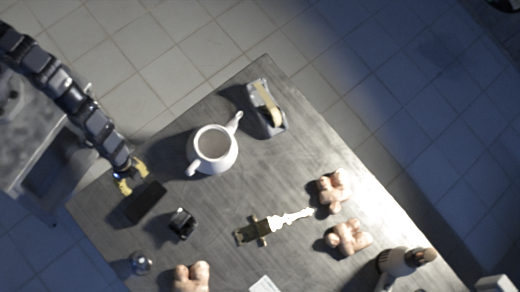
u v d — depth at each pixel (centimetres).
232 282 140.9
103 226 139.4
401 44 262.7
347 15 262.0
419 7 270.9
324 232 148.5
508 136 259.2
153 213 142.5
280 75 159.1
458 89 261.3
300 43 253.5
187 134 149.9
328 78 250.9
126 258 138.2
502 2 239.8
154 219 142.2
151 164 146.0
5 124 149.3
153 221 142.0
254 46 249.3
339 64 253.8
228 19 251.0
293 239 146.6
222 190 147.2
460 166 250.0
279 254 144.9
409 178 244.0
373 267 148.0
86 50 235.9
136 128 230.1
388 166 243.9
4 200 212.5
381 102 252.0
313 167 153.1
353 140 244.5
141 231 140.7
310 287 143.8
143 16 244.7
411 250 132.6
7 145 147.8
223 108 153.5
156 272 138.5
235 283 141.0
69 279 208.7
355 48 257.6
